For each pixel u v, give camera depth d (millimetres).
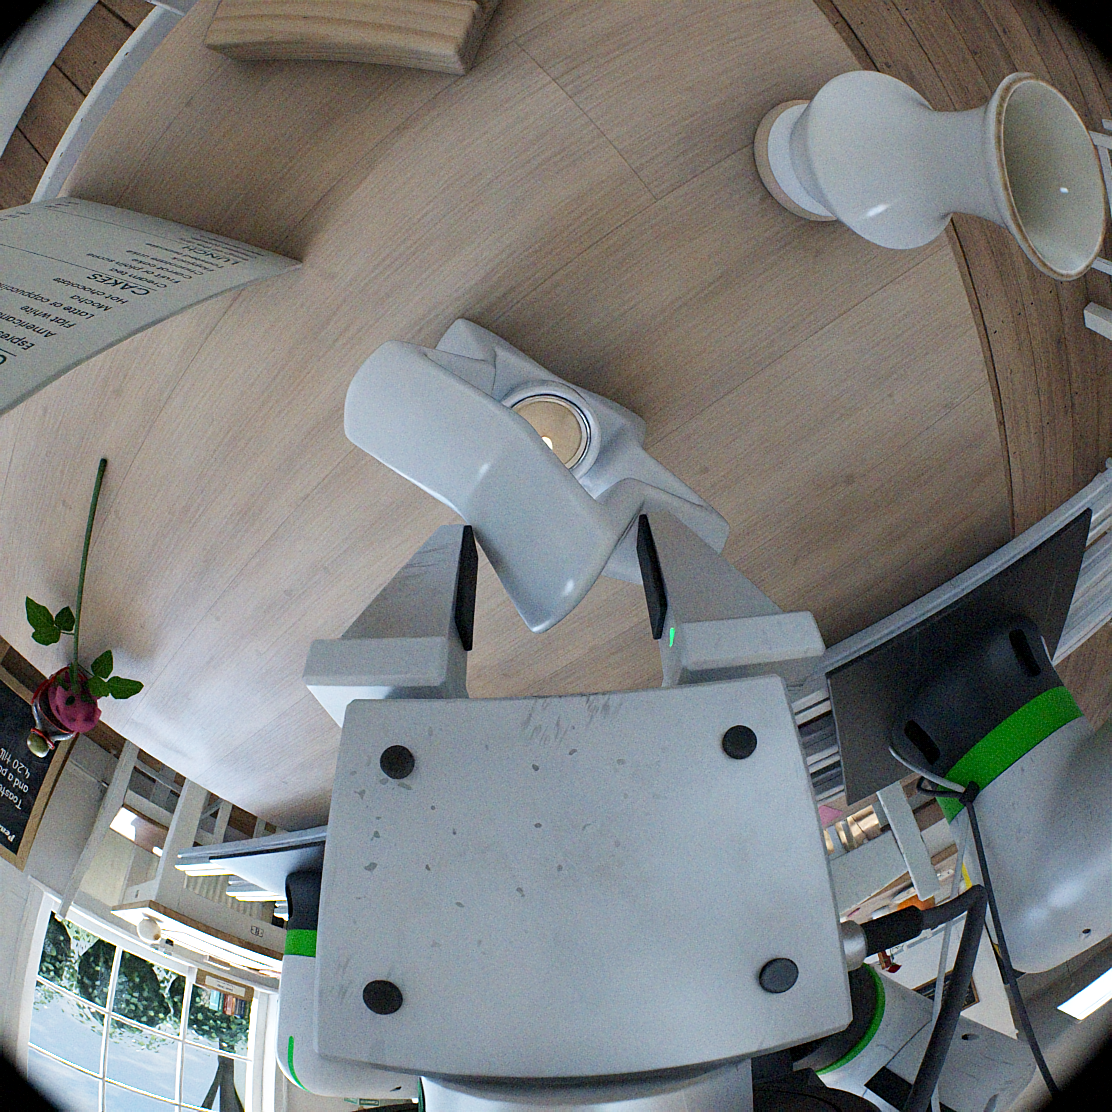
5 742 1060
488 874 72
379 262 180
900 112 87
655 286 193
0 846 850
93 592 262
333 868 72
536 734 89
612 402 213
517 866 73
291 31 96
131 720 344
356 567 264
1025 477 1146
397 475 236
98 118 197
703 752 84
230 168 145
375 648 107
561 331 203
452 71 132
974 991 2263
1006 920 176
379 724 91
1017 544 279
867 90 94
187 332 184
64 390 185
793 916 62
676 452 238
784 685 92
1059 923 134
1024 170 70
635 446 182
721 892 67
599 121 152
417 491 241
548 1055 50
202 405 205
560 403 181
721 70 137
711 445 236
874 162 103
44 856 1139
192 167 140
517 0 118
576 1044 52
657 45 131
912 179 96
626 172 165
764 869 69
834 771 419
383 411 139
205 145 136
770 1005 52
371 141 150
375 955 62
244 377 200
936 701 293
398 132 149
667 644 122
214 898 1670
